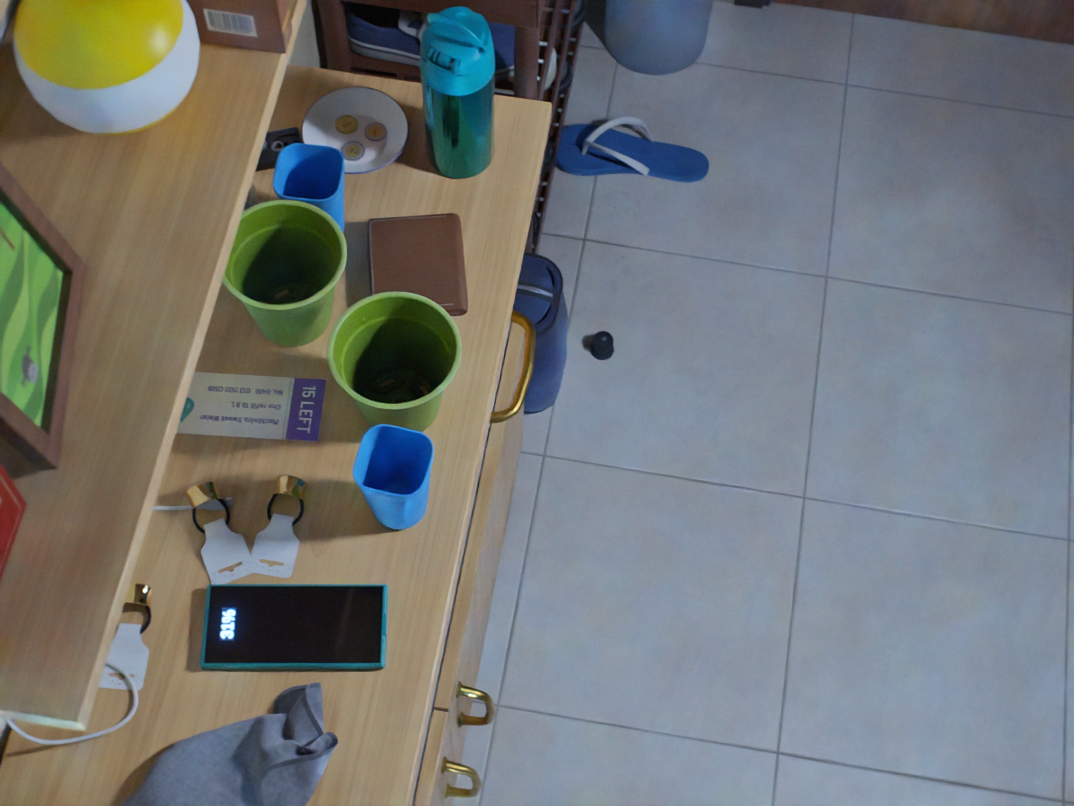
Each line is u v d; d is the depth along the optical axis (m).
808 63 2.829
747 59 2.830
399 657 1.408
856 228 2.674
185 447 1.495
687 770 2.257
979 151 2.751
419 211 1.619
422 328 1.469
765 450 2.485
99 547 0.977
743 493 2.452
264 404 1.515
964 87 2.812
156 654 1.404
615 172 2.709
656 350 2.561
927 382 2.546
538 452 2.476
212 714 1.381
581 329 2.576
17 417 0.952
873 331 2.586
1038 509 2.450
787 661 2.333
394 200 1.624
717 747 2.273
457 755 2.108
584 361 2.549
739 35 2.854
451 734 1.955
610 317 2.587
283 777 1.343
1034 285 2.632
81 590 0.965
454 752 2.048
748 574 2.392
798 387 2.537
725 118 2.771
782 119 2.773
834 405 2.523
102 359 1.036
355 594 1.423
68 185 1.096
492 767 2.253
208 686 1.392
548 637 2.341
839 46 2.848
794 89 2.802
